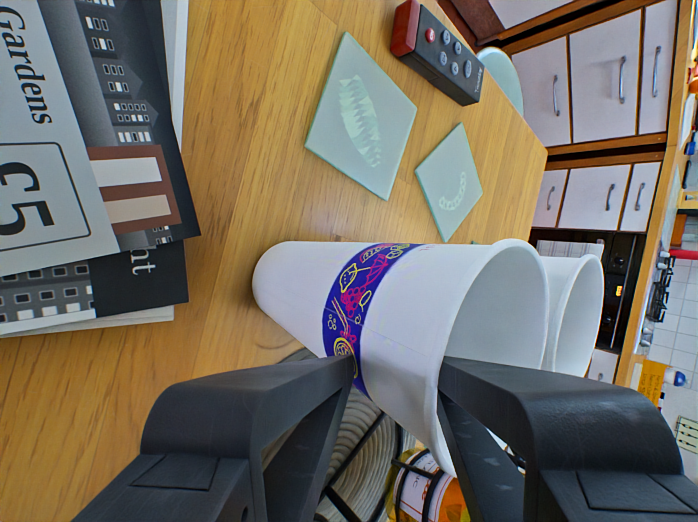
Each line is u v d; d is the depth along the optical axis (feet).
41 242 0.466
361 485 1.090
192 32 0.603
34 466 0.542
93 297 0.517
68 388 0.557
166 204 0.562
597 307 0.715
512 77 2.905
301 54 0.750
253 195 0.722
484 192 1.379
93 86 0.480
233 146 0.679
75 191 0.483
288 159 0.766
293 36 0.732
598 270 0.666
